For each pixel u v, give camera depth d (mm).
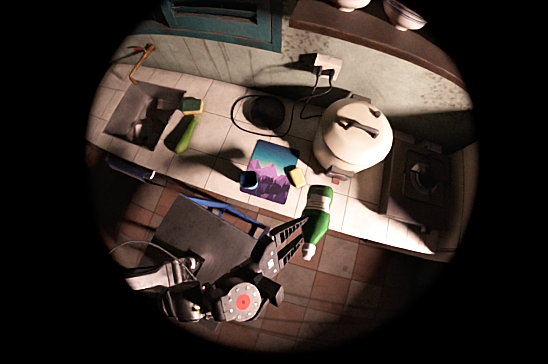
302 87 779
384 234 682
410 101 647
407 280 1297
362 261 1353
